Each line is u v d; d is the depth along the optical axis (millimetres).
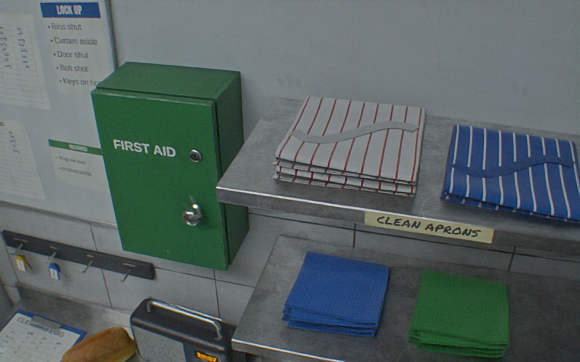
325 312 943
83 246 1349
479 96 908
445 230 715
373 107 890
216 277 1280
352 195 756
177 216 1029
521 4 815
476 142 846
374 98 959
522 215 716
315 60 951
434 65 902
